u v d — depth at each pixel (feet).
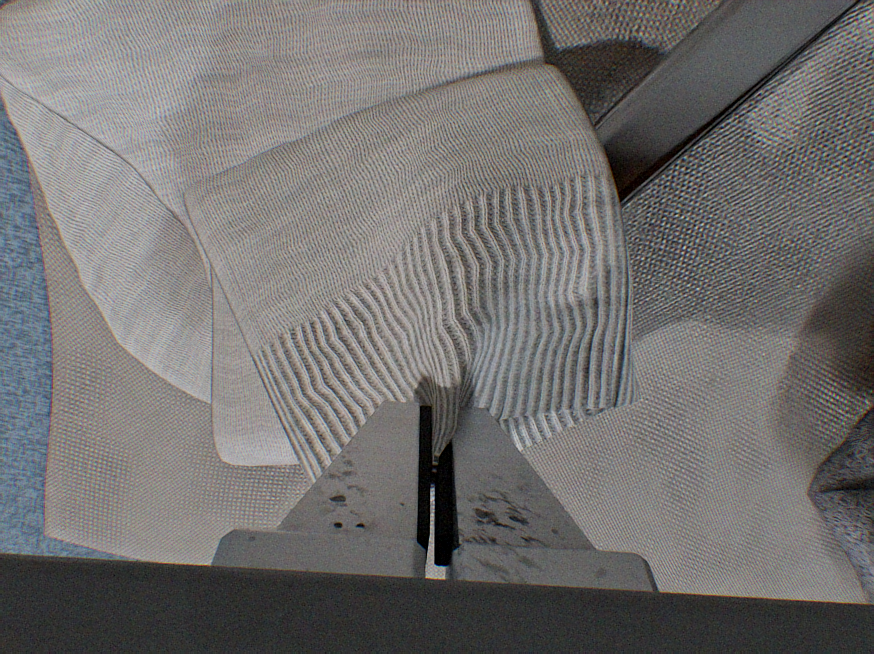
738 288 0.493
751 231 0.478
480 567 0.215
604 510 0.555
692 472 0.544
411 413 0.323
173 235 0.466
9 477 0.539
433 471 0.296
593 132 0.368
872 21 0.435
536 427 0.398
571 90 0.377
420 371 0.348
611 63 0.441
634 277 0.489
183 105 0.427
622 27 0.434
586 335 0.355
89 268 0.473
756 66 0.394
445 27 0.425
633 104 0.395
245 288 0.400
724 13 0.387
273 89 0.429
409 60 0.428
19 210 0.469
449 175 0.358
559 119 0.370
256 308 0.397
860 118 0.454
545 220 0.349
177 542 0.558
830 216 0.476
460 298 0.322
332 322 0.380
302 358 0.384
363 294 0.375
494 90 0.382
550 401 0.357
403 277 0.359
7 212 0.469
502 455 0.294
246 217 0.401
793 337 0.506
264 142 0.440
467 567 0.215
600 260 0.354
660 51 0.439
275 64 0.423
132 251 0.469
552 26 0.433
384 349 0.365
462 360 0.312
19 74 0.405
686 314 0.499
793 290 0.494
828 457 0.542
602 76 0.443
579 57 0.440
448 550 0.264
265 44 0.417
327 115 0.433
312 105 0.432
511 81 0.385
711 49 0.390
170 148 0.439
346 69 0.426
